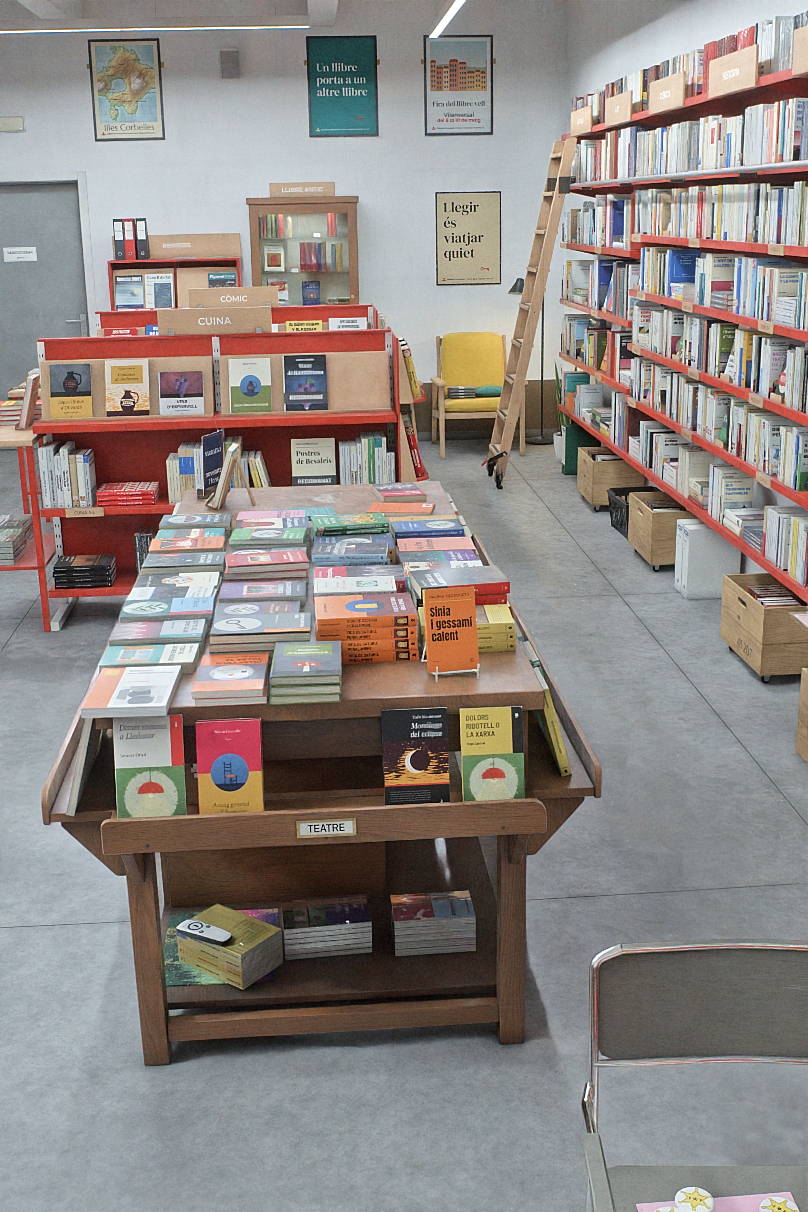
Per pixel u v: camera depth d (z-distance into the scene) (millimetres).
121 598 6560
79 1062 2959
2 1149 2679
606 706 5033
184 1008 2975
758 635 5177
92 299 10326
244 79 9967
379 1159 2640
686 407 6370
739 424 5589
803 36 4587
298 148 10142
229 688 2675
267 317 6012
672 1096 2812
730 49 5626
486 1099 2816
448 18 8072
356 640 2891
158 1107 2805
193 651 2927
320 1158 2645
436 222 10371
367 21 9918
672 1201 1895
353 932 3136
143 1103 2819
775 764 4482
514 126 10223
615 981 1947
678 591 6513
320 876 3385
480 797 2720
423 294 10537
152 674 2796
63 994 3222
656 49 7558
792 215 4874
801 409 4868
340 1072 2914
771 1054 1957
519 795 2726
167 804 2669
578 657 5586
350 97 10054
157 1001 2898
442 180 10297
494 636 2957
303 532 3801
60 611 6207
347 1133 2718
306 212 9901
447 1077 2891
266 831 2626
